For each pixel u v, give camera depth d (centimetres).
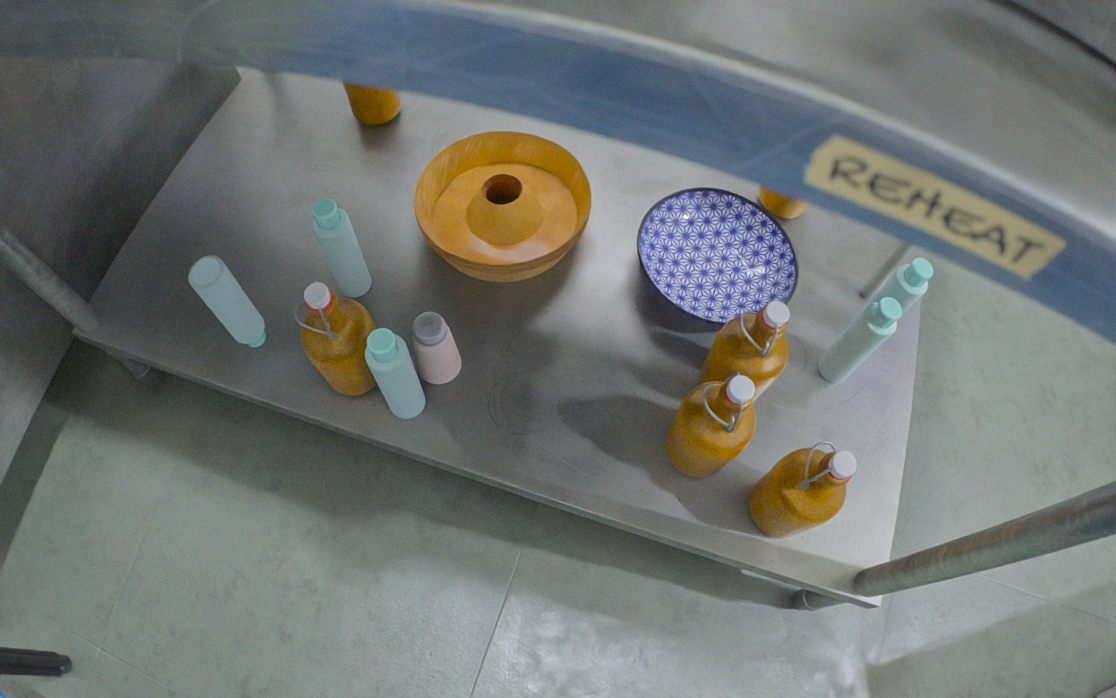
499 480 78.8
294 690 91.2
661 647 94.2
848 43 16.9
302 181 92.5
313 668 92.3
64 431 102.8
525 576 97.2
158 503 99.3
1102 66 18.2
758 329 66.7
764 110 17.3
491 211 83.0
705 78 17.0
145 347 83.7
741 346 70.7
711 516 77.8
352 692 91.4
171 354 83.4
